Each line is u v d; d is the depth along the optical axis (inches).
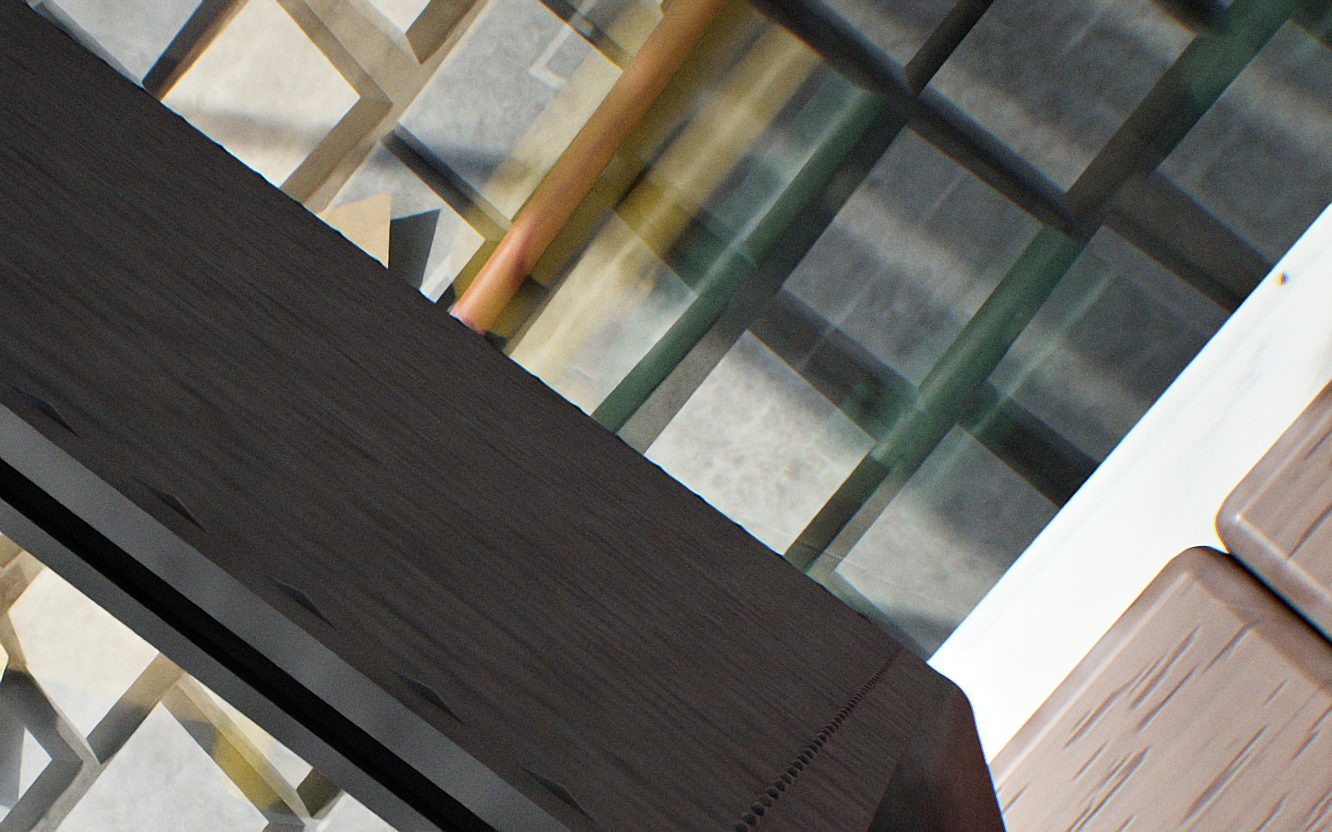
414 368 6.33
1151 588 18.52
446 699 2.86
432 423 5.43
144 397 3.36
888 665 7.65
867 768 4.93
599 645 4.05
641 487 7.70
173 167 7.06
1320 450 18.14
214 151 8.83
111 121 7.09
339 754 2.70
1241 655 18.18
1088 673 18.60
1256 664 18.14
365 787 2.69
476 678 3.10
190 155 7.90
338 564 3.18
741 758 3.95
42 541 2.73
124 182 5.78
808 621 7.25
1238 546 18.33
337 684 2.69
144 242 4.97
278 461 3.61
